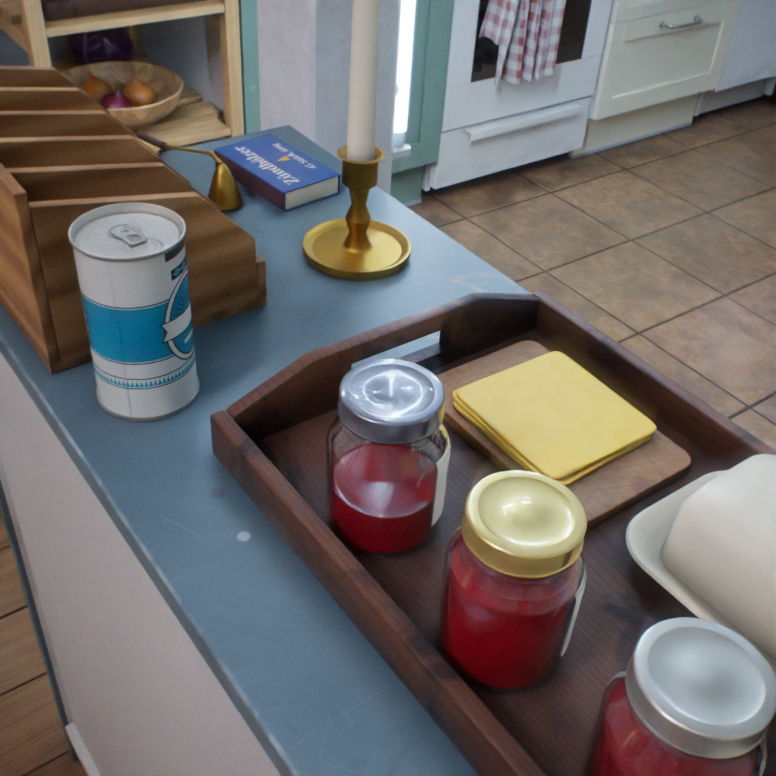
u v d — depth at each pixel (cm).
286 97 107.0
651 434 60.5
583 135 293.3
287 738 44.8
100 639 84.5
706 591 50.9
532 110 273.8
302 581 52.2
